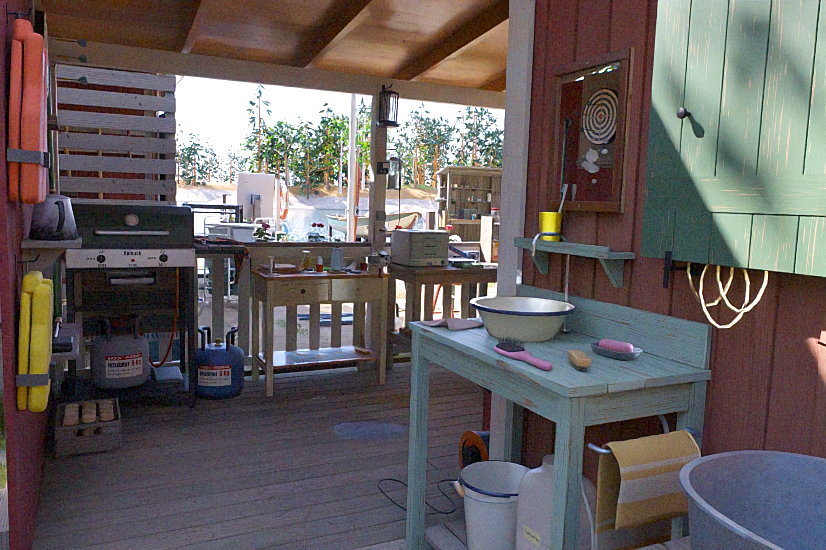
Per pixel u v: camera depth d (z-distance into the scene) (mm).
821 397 1362
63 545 2210
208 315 6483
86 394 3526
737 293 1548
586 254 1847
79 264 3303
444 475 2874
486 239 4856
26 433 2072
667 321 1694
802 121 1312
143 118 4735
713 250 1498
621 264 1854
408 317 4758
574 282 2067
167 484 2698
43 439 2780
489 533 1995
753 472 1280
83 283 3774
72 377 3387
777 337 1460
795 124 1325
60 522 2362
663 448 1458
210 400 3814
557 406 1474
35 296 1811
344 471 2883
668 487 1450
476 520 2013
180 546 2233
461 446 2750
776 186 1361
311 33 3958
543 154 2194
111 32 3863
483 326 2072
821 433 1364
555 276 2132
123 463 2892
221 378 3796
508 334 1853
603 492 1463
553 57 2137
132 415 3516
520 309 2065
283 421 3498
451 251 4842
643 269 1809
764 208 1385
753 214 1413
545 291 2144
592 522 1660
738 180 1437
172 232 3525
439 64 4259
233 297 7671
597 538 1465
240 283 4197
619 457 1396
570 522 1459
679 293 1700
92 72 4561
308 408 3727
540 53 2178
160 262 3471
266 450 3092
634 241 1836
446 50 4122
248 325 4250
